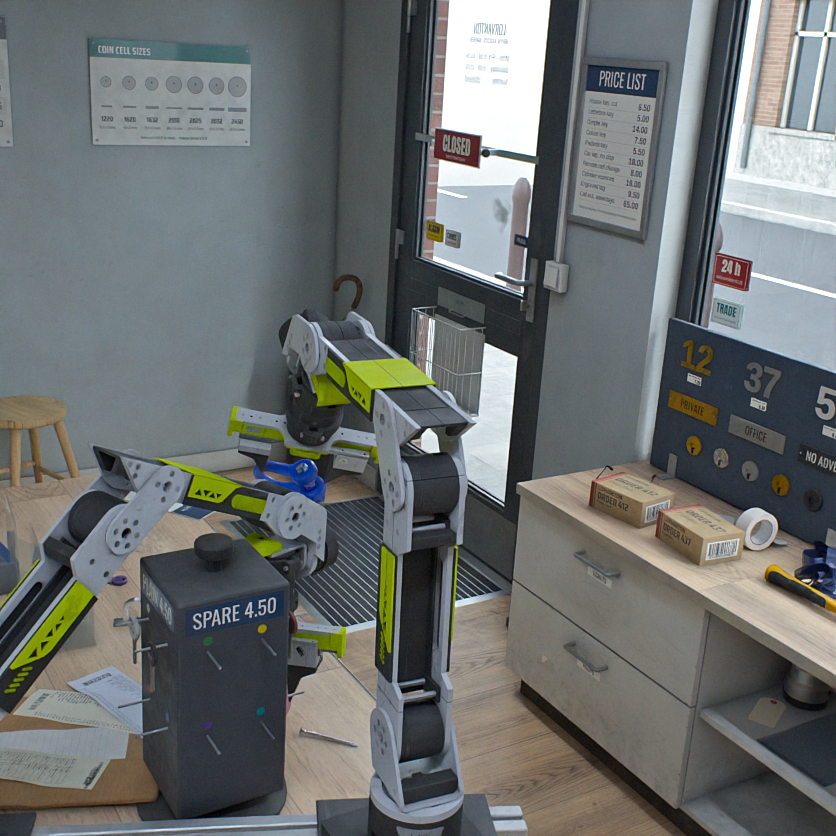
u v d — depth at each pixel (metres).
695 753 2.610
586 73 3.183
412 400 1.056
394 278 4.269
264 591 1.178
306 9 4.298
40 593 1.146
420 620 1.122
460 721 3.076
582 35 3.172
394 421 1.028
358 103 4.351
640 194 3.056
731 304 2.974
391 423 1.028
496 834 1.194
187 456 4.595
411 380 1.096
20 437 3.853
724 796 2.678
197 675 1.167
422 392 1.078
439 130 3.785
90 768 1.320
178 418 4.535
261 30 4.234
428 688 1.133
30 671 1.090
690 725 2.572
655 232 3.030
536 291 3.532
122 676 1.521
